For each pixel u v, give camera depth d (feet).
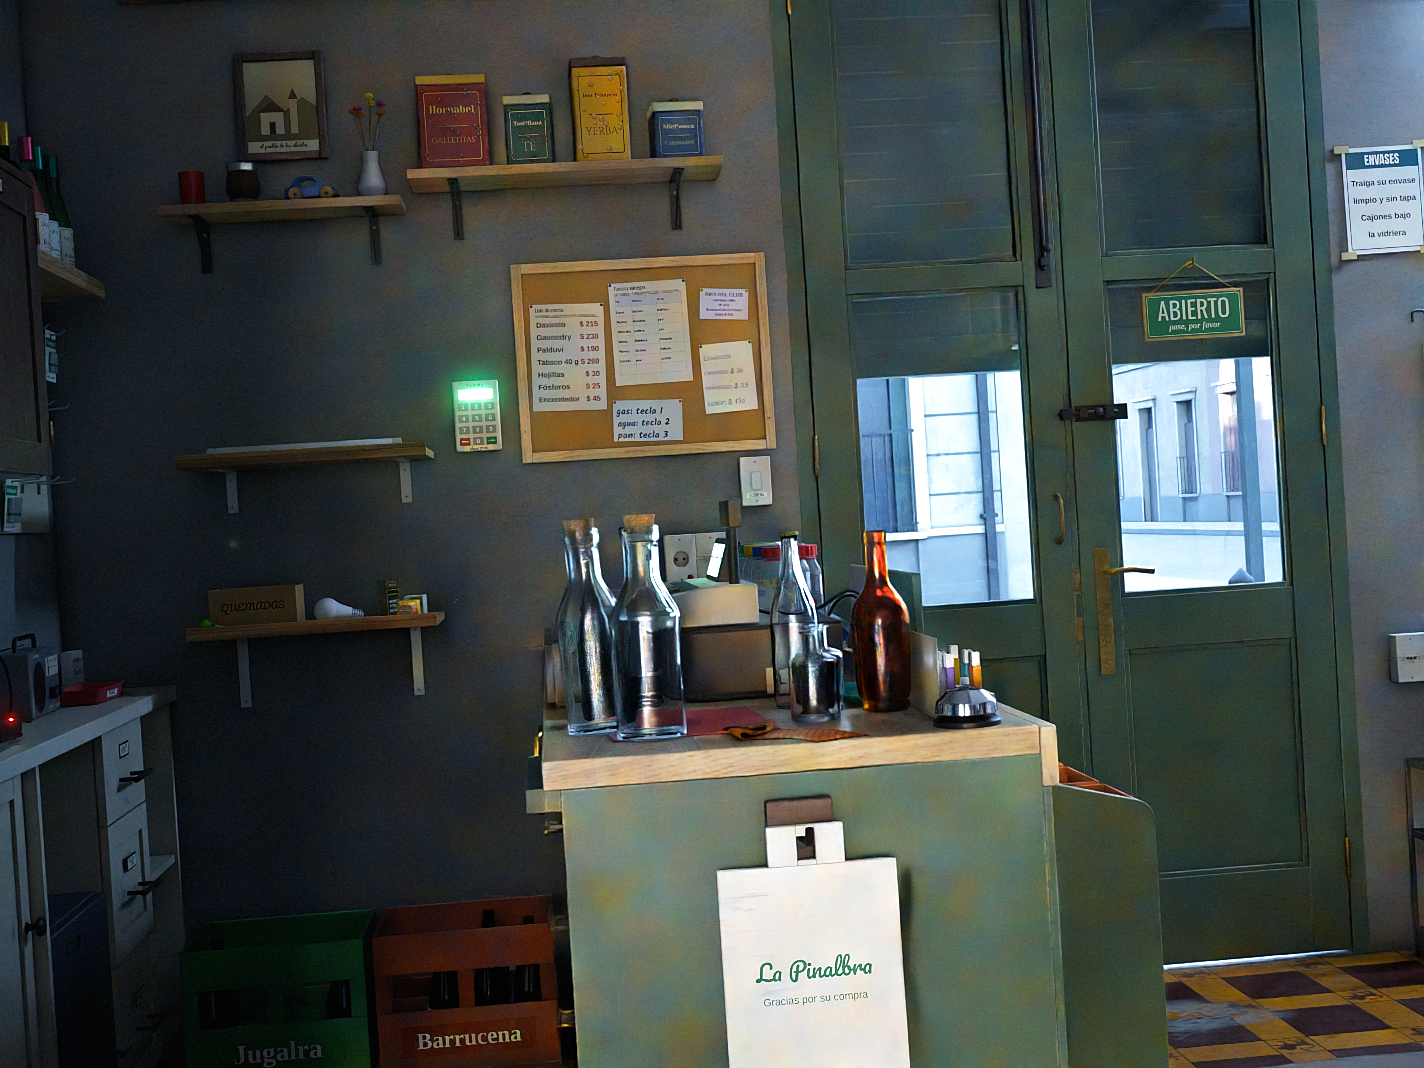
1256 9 14.646
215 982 12.864
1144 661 14.642
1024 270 14.481
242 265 13.926
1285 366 14.684
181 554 13.905
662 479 14.235
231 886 13.964
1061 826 8.338
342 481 14.010
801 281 14.319
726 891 6.693
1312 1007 13.363
